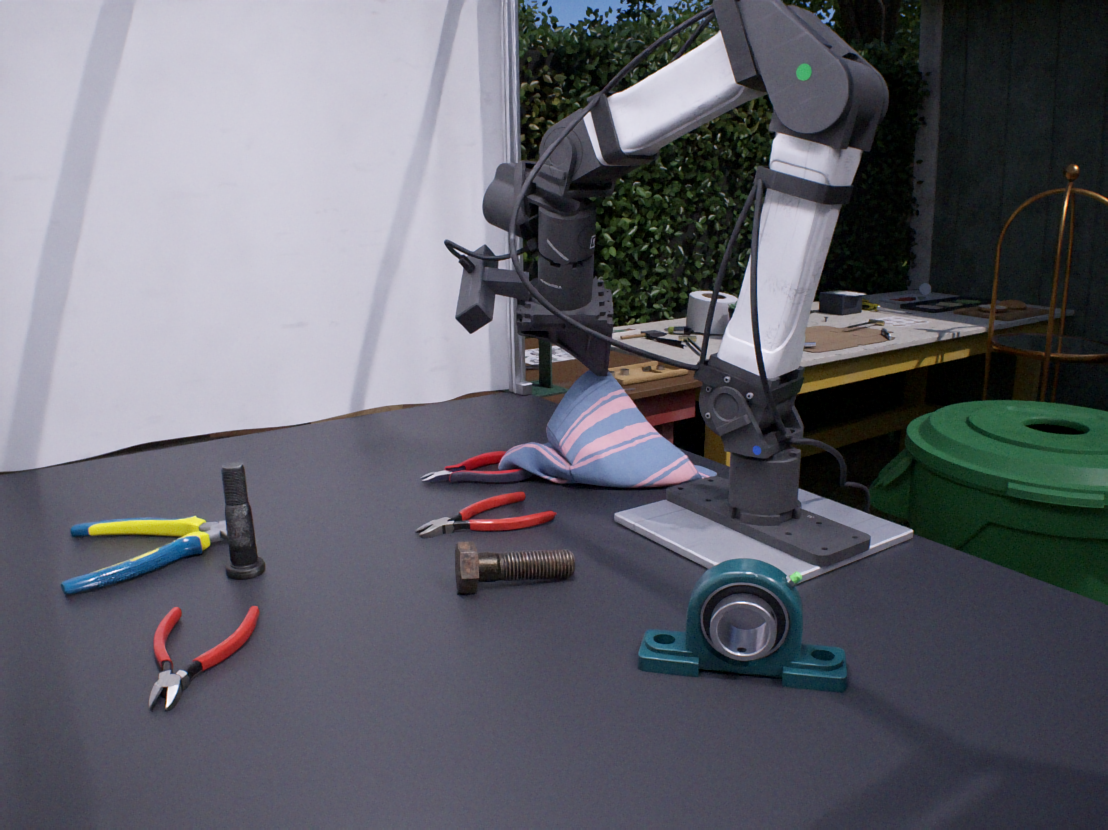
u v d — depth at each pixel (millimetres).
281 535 797
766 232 703
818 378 2464
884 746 480
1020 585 667
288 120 1087
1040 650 571
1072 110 3138
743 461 754
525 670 571
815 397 3681
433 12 1161
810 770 463
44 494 906
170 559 731
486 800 446
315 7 1079
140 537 792
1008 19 3276
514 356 1306
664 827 424
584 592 680
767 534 737
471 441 1082
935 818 419
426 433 1119
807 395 3644
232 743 492
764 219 701
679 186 2991
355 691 547
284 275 1124
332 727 509
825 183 661
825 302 3166
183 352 1095
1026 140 3316
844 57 676
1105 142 3057
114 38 963
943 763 462
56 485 935
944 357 2826
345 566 731
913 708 514
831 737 491
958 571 697
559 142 743
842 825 419
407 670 572
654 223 2953
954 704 516
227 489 693
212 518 839
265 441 1094
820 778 456
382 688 551
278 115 1078
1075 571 1482
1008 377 3558
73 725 503
